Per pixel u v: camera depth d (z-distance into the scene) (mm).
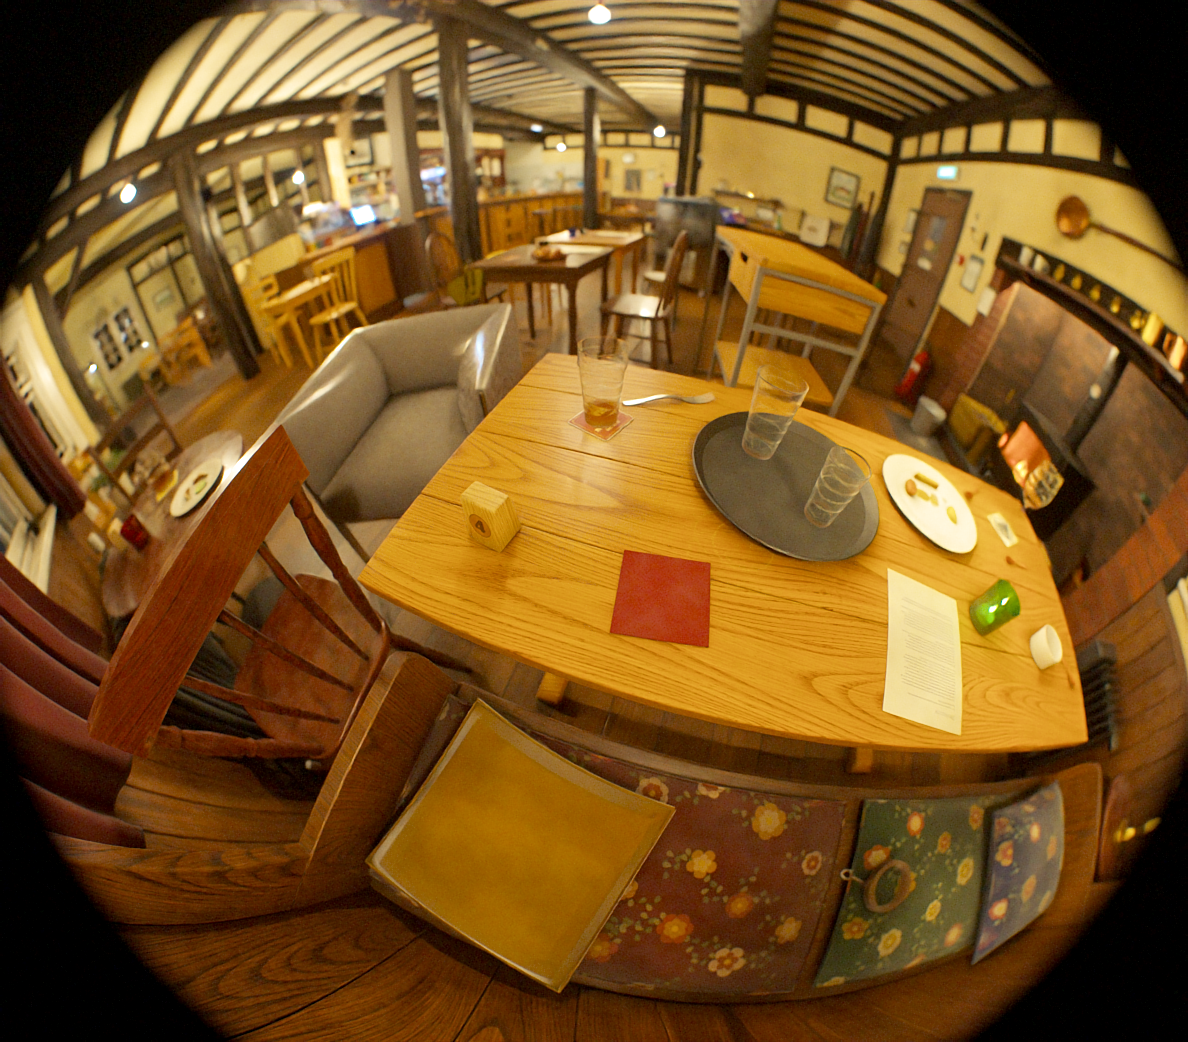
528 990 236
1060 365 1030
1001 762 674
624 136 6129
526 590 443
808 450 631
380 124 2822
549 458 599
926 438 2039
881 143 1967
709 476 572
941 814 366
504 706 614
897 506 553
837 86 1452
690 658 391
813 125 2208
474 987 207
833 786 494
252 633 307
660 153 6298
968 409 1696
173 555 191
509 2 772
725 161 3029
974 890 209
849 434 689
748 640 403
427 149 3787
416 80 1872
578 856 346
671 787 497
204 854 109
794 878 362
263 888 153
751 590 451
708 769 542
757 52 1153
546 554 478
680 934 318
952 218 1443
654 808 425
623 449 617
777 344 2720
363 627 677
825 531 504
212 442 680
